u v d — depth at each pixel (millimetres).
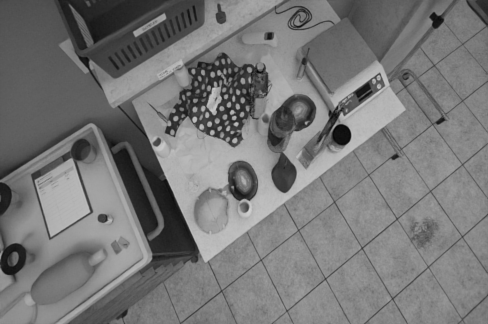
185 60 590
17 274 780
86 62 693
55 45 665
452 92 1946
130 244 796
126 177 967
